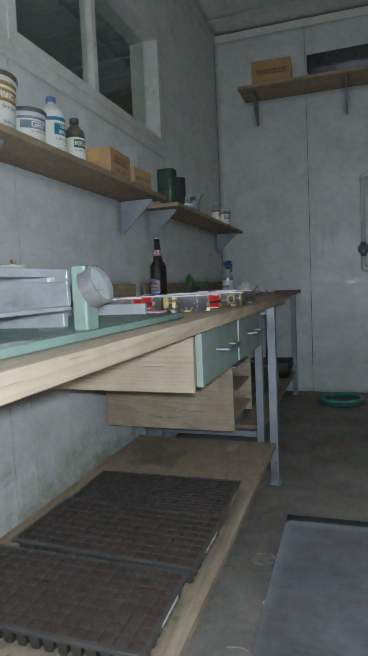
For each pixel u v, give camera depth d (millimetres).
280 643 1226
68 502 1562
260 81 3684
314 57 3528
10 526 1544
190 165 3384
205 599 1121
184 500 1583
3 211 1537
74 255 1936
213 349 1156
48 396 1755
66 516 1461
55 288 608
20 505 1594
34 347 526
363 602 1367
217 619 1336
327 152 3843
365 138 3744
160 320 879
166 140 2940
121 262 2336
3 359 484
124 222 2310
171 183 2574
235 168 4087
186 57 3333
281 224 4013
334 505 1989
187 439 2310
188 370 1065
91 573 1161
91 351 544
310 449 2670
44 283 586
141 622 975
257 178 4037
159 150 2809
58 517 1463
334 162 3834
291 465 2450
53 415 1783
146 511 1477
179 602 1110
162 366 1084
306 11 3707
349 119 3766
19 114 1410
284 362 3932
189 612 1074
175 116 3101
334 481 2228
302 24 3790
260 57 3931
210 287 2607
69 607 1038
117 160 1899
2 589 1104
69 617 1004
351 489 2133
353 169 3794
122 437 2319
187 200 3309
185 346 1062
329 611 1338
